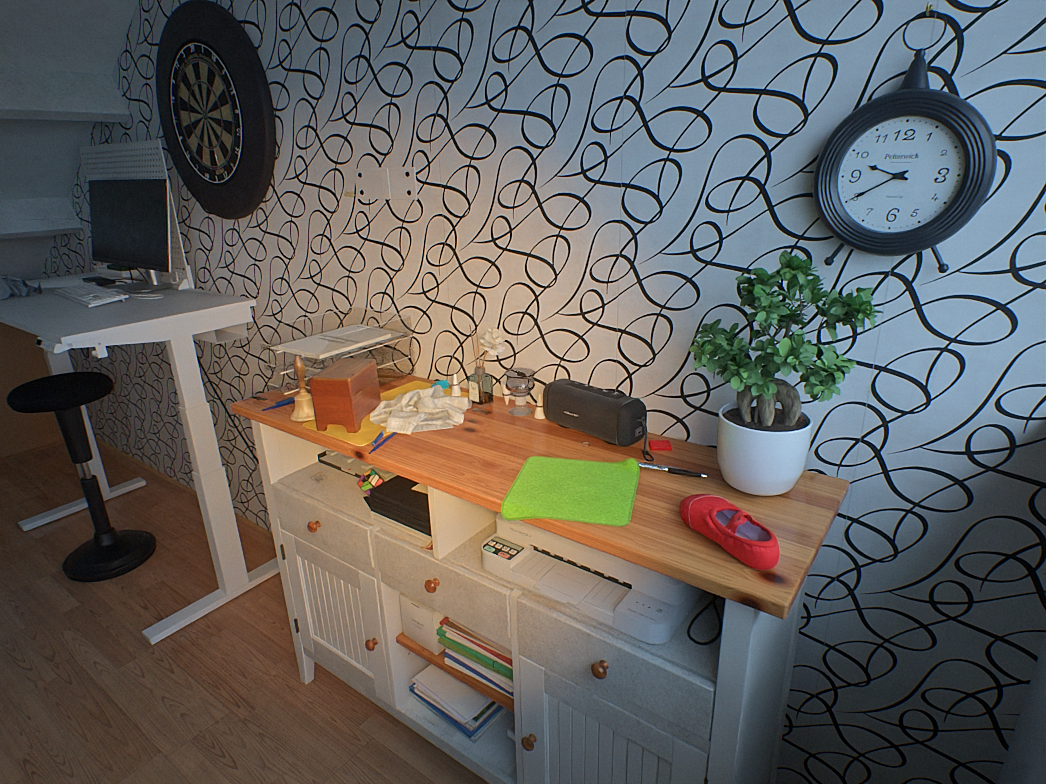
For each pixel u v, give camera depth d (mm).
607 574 1204
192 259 2532
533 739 1346
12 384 3647
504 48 1407
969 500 1118
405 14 1542
